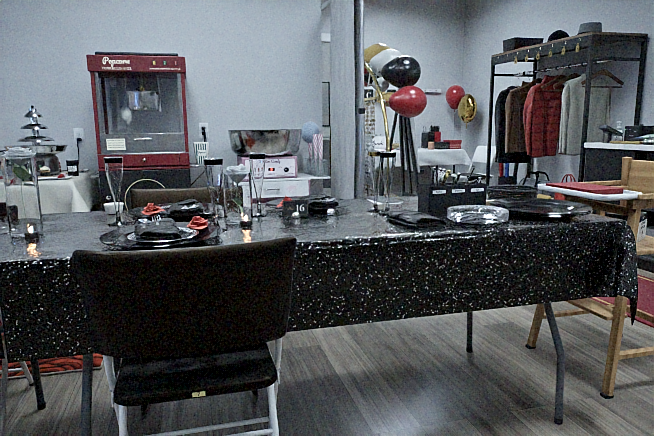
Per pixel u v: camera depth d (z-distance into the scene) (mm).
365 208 1968
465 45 6914
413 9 6705
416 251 1496
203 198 2232
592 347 2457
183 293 1156
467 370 2242
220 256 1136
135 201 2145
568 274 1647
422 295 1525
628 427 1811
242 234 1522
